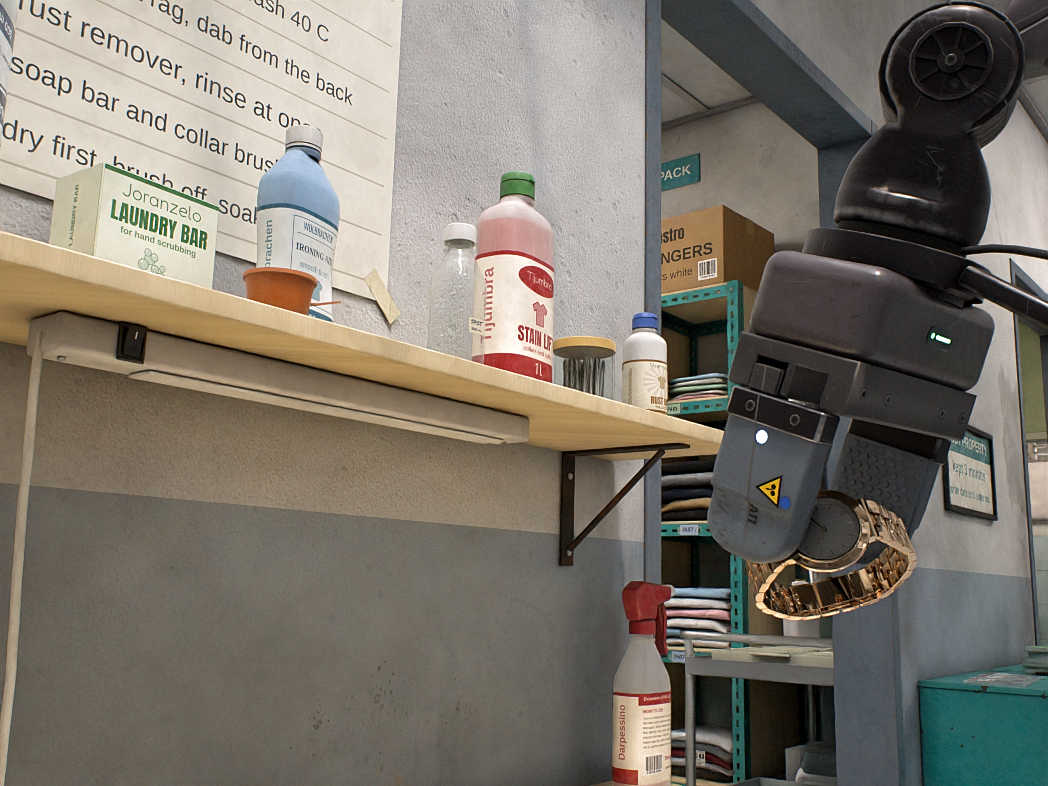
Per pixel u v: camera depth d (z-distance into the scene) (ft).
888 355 1.184
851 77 7.309
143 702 2.637
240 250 3.007
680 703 10.849
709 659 8.230
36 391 2.147
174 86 2.886
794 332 1.219
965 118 1.201
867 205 1.243
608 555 4.341
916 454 1.381
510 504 3.868
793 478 1.189
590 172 4.528
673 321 11.519
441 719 3.470
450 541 3.592
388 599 3.336
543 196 4.233
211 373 2.384
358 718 3.188
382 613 3.309
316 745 3.052
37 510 2.474
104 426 2.629
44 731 2.434
